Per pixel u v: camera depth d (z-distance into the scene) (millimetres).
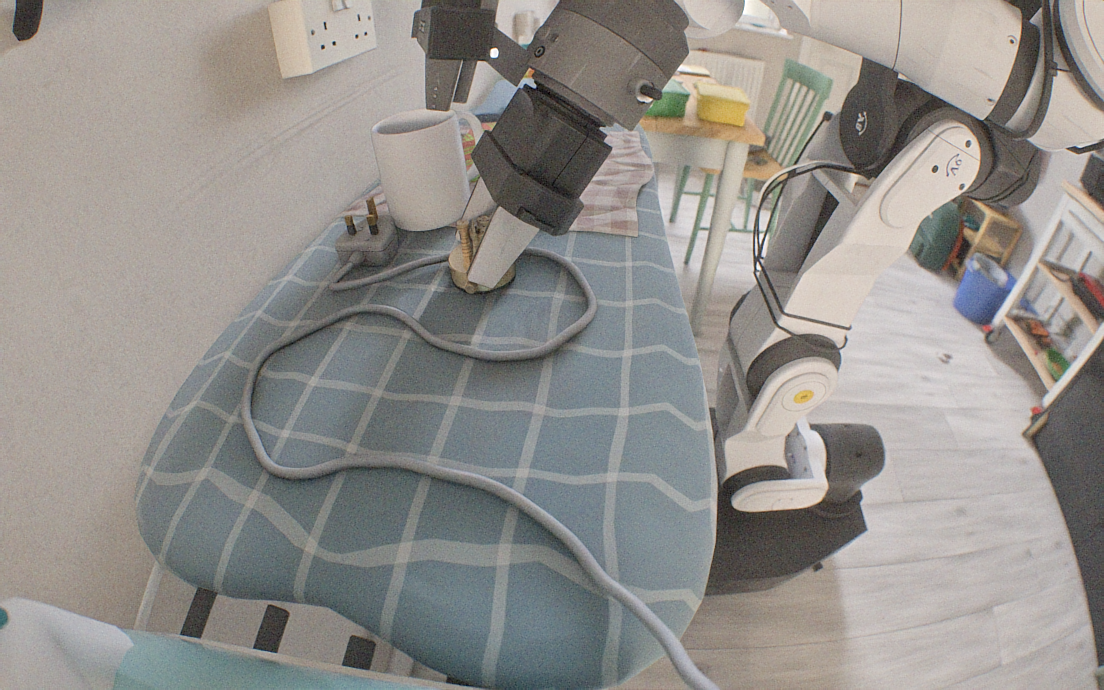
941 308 1675
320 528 192
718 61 2183
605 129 602
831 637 787
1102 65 60
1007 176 320
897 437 1186
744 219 2052
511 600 173
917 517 979
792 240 535
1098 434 729
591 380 263
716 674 765
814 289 477
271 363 271
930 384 1340
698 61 2207
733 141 1016
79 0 110
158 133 227
